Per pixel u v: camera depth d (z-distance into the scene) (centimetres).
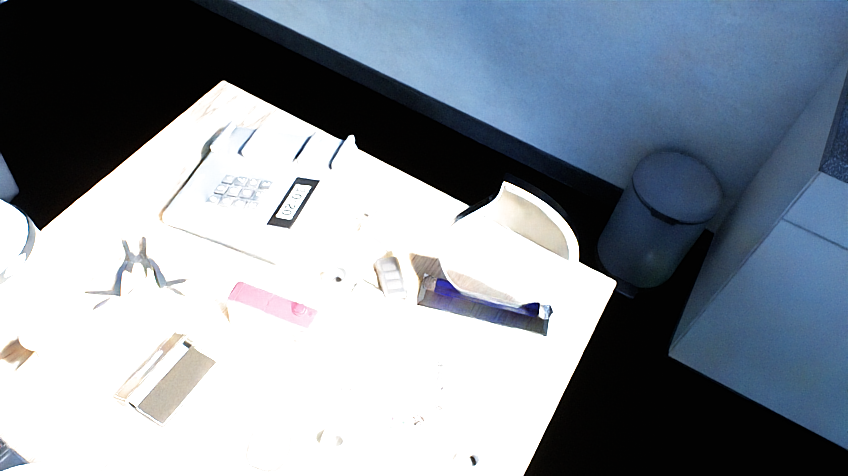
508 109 232.6
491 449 83.5
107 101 236.7
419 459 81.7
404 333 91.2
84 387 81.7
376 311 92.6
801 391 177.5
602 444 187.2
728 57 184.1
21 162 217.4
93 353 84.3
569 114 221.7
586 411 192.3
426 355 89.7
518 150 241.0
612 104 211.3
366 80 254.5
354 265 96.4
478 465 80.5
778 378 178.5
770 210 160.3
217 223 92.4
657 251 201.5
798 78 178.8
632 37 193.6
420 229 101.4
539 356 91.7
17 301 58.3
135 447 78.5
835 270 148.3
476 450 81.5
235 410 82.4
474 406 86.5
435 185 233.2
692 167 197.8
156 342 86.1
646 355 205.1
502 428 85.2
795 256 150.9
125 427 79.6
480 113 239.8
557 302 97.0
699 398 199.0
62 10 260.4
